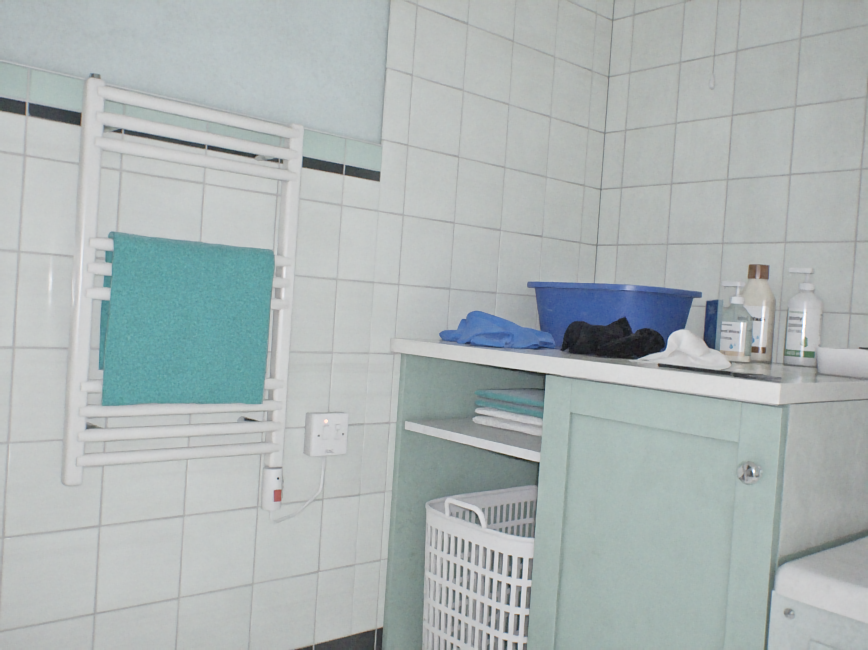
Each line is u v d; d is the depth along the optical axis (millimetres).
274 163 1608
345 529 1771
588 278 2254
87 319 1321
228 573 1595
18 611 1350
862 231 1746
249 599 1629
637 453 1349
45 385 1357
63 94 1348
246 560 1619
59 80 1343
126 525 1459
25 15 1312
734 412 1216
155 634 1506
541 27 2075
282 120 1623
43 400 1356
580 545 1429
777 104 1896
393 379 1833
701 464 1262
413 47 1814
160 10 1453
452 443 1932
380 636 1851
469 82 1927
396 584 1846
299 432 1681
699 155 2042
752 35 1949
